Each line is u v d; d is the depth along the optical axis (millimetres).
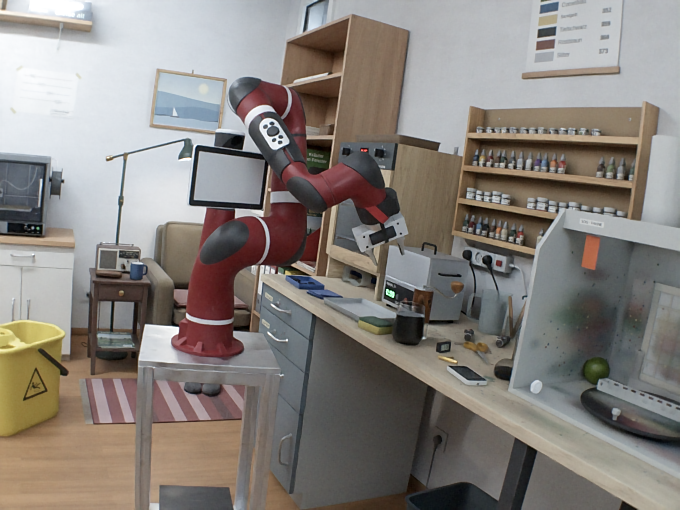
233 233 1467
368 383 2201
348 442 2214
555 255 1297
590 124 1722
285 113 1593
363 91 2617
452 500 1787
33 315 3150
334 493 2234
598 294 1404
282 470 2199
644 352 1361
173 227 3804
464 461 2180
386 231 1445
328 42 3082
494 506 1693
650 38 1512
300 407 2085
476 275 2201
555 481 1764
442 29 2447
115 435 2530
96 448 2373
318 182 1322
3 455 2130
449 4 2404
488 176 2154
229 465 2449
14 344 2283
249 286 3685
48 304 3182
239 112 1480
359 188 1345
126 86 3696
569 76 1807
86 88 3576
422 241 2263
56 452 2262
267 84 1536
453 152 2360
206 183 1480
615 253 1409
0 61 3275
